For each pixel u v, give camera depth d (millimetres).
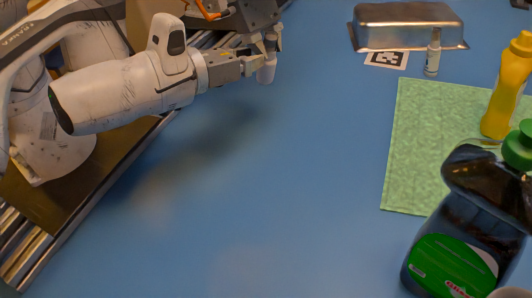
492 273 255
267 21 491
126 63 394
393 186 496
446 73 685
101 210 550
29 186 553
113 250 488
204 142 634
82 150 574
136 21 2255
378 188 503
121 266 466
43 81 486
